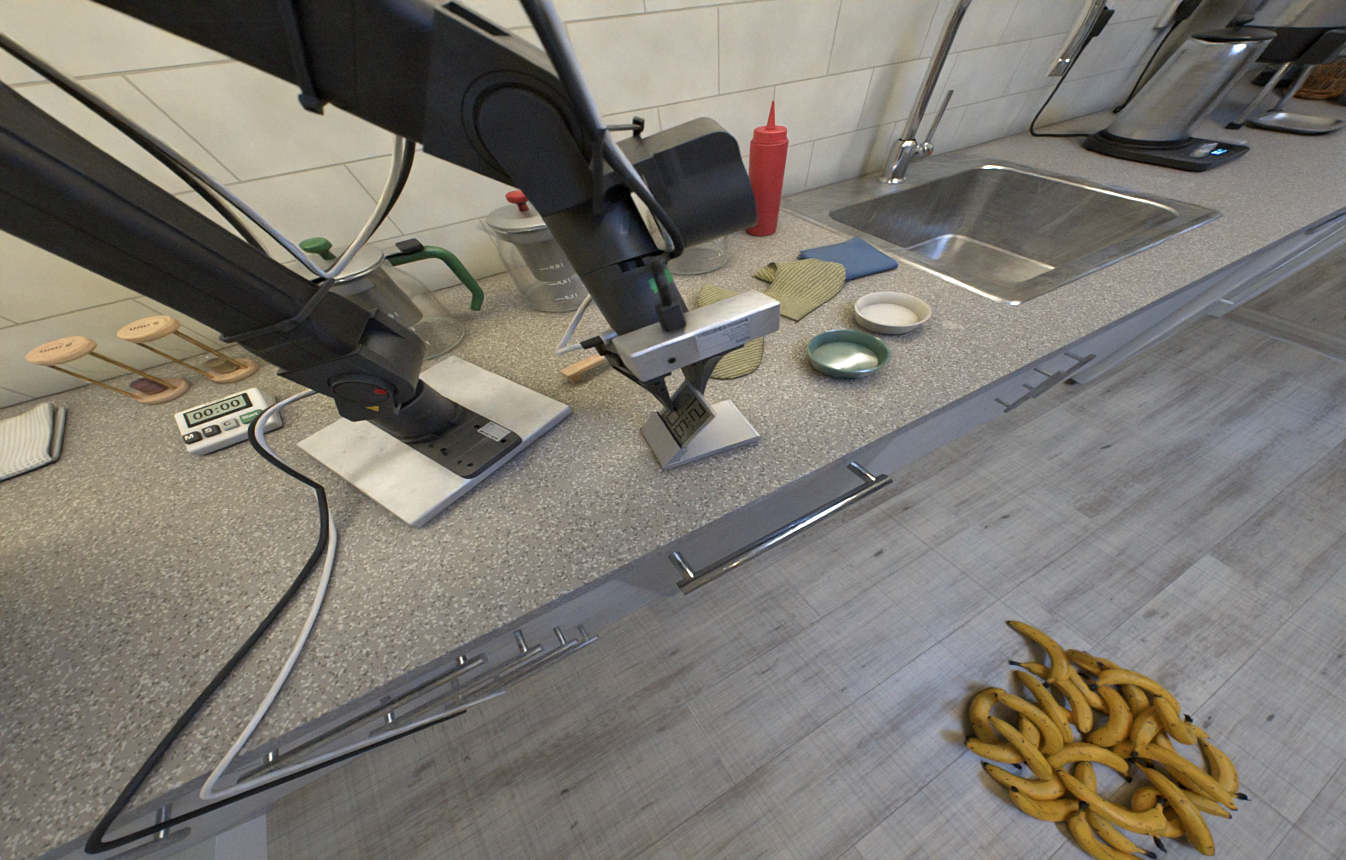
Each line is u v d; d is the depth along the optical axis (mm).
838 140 728
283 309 239
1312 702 881
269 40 140
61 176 168
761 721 904
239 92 372
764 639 1011
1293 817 771
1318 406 1401
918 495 1251
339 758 387
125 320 467
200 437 411
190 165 205
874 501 1244
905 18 604
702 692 945
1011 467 1300
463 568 327
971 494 1244
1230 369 1534
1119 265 568
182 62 345
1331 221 762
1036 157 849
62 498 391
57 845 231
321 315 258
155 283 210
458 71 151
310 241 388
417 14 137
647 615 1061
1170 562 1086
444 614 304
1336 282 1856
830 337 475
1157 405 1437
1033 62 793
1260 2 792
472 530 348
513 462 394
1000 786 818
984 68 749
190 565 339
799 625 1028
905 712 903
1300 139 845
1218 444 1320
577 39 451
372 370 287
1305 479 1224
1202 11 903
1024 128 947
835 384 442
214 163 400
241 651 289
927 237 938
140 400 467
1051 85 870
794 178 752
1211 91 717
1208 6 898
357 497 376
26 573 342
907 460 1066
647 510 353
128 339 412
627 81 505
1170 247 593
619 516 350
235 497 382
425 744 906
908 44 640
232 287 220
